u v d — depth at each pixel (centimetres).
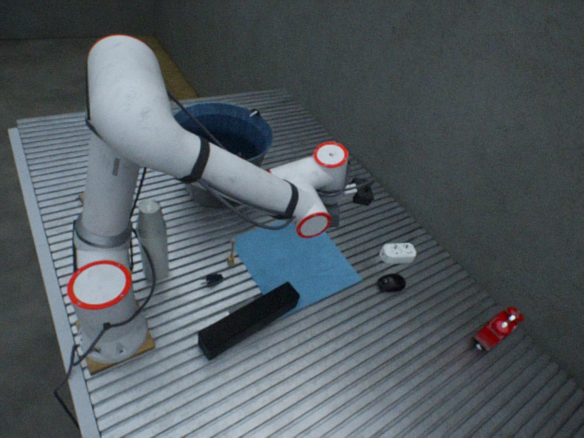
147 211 88.6
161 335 95.7
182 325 98.2
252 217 129.2
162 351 92.6
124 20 376.3
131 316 82.9
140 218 89.9
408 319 114.0
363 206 145.0
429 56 135.6
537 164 114.4
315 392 94.7
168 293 103.5
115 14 368.6
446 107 135.2
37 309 181.3
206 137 134.8
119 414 81.6
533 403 103.5
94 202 74.9
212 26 278.6
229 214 127.9
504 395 103.4
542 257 120.4
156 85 58.0
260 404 89.0
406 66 144.9
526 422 99.8
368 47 158.4
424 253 134.5
